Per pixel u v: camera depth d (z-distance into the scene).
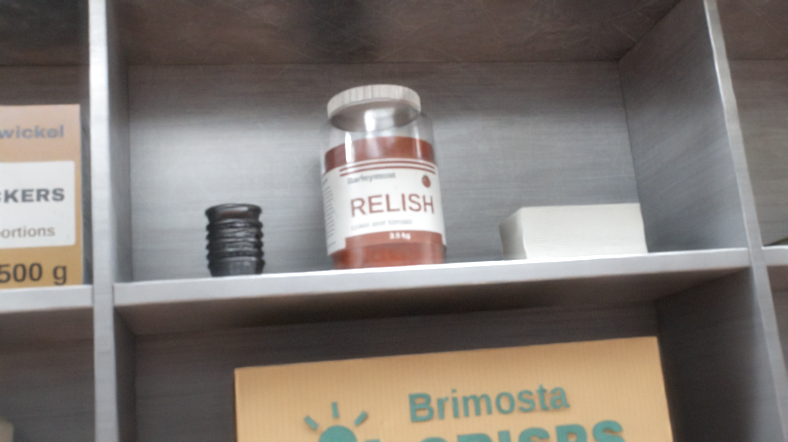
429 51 1.304
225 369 1.180
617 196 1.348
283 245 1.234
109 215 0.949
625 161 1.364
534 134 1.346
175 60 1.254
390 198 1.069
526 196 1.320
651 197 1.317
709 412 1.189
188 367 1.171
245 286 0.960
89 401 1.139
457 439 0.991
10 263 1.019
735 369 1.125
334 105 1.140
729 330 1.134
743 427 1.113
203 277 1.203
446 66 1.345
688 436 1.244
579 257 1.129
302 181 1.261
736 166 1.107
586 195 1.339
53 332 1.075
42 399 1.129
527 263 1.027
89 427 1.131
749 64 1.449
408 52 1.301
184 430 1.152
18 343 1.139
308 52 1.269
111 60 1.039
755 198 1.392
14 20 1.100
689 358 1.232
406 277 0.996
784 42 1.395
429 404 0.995
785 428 1.036
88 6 1.083
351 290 0.981
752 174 1.401
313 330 1.214
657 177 1.297
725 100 1.127
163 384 1.160
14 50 1.179
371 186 1.073
